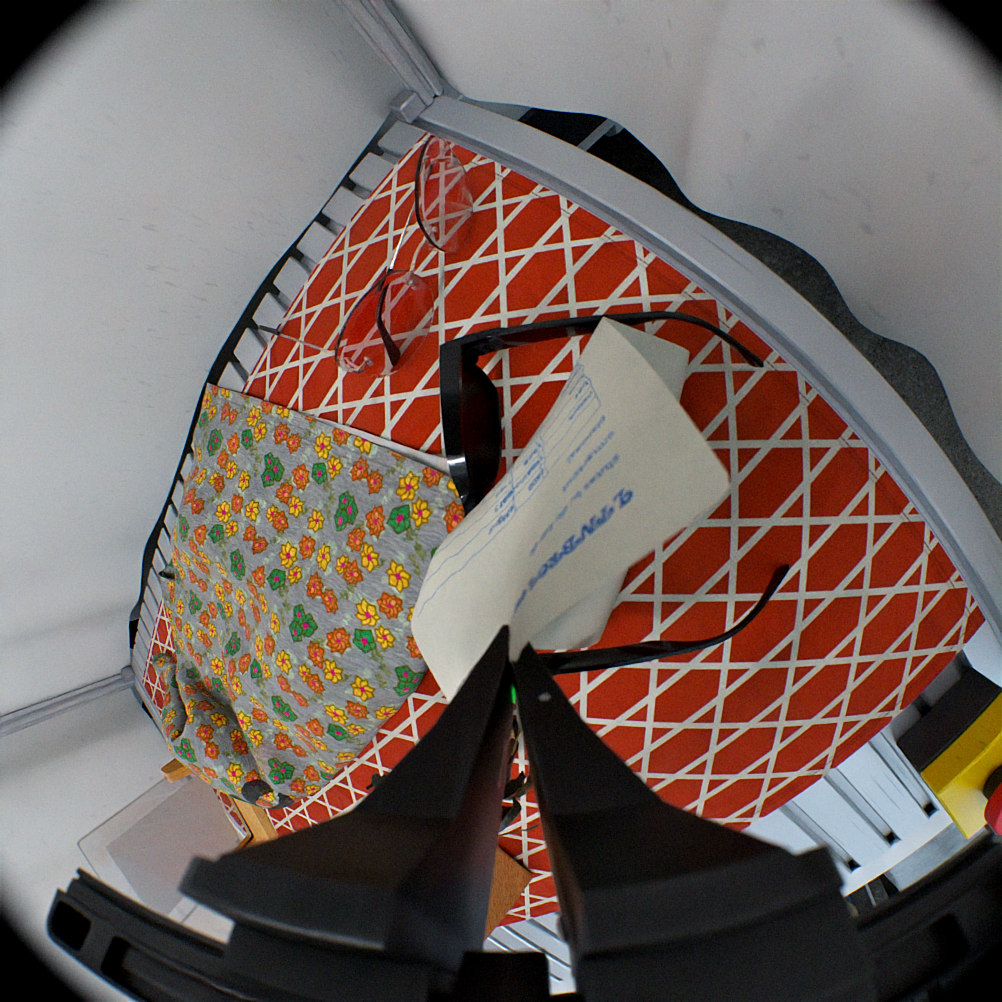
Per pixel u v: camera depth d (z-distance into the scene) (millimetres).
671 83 115
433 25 141
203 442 293
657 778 207
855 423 173
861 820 164
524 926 249
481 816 60
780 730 183
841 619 171
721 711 194
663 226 185
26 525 202
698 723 198
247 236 231
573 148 194
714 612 193
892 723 160
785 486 178
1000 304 79
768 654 184
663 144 163
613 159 914
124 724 391
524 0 109
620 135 897
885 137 71
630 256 191
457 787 53
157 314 221
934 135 55
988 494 661
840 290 157
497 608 122
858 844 163
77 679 343
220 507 278
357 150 236
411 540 219
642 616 205
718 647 193
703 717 197
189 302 236
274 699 245
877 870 158
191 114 129
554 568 86
